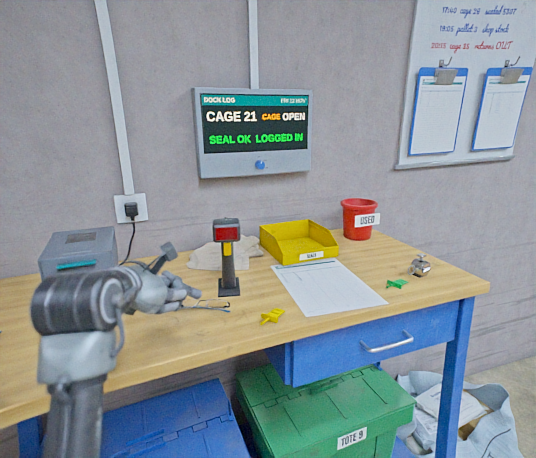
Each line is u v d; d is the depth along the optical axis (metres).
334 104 1.315
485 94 1.526
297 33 1.198
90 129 1.045
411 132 1.440
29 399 0.637
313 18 1.206
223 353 0.754
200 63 1.109
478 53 1.482
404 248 1.261
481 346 2.032
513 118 1.624
